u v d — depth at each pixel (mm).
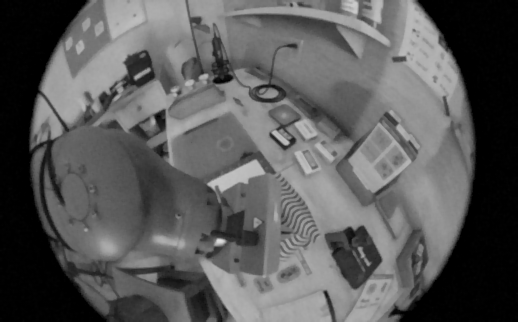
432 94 92
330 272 212
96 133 51
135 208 62
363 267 181
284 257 235
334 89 415
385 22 108
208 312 407
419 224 169
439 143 105
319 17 142
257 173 368
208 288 531
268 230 96
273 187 122
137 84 587
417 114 162
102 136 54
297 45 443
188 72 716
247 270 82
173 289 290
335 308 138
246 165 383
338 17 114
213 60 1108
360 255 204
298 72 537
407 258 118
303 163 366
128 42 541
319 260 236
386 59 183
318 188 342
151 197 88
